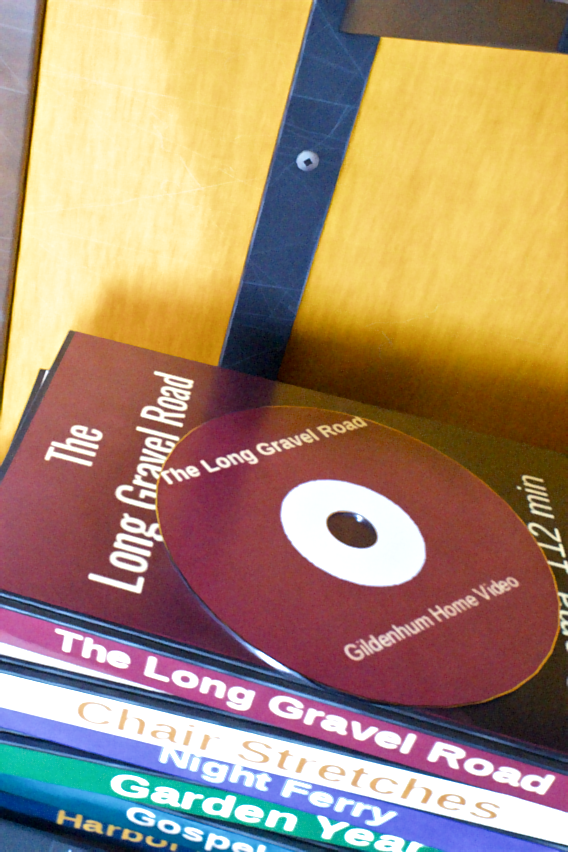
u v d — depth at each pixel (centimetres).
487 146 31.9
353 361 37.2
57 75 33.7
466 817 23.1
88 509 26.8
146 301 37.6
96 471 28.3
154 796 25.1
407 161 32.7
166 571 25.2
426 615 24.9
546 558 27.7
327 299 36.0
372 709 22.3
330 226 34.5
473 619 25.0
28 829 25.2
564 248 33.2
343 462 30.1
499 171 32.3
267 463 29.6
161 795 25.0
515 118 31.3
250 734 22.9
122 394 31.9
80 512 26.7
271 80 32.3
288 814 24.6
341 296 35.8
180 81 32.9
